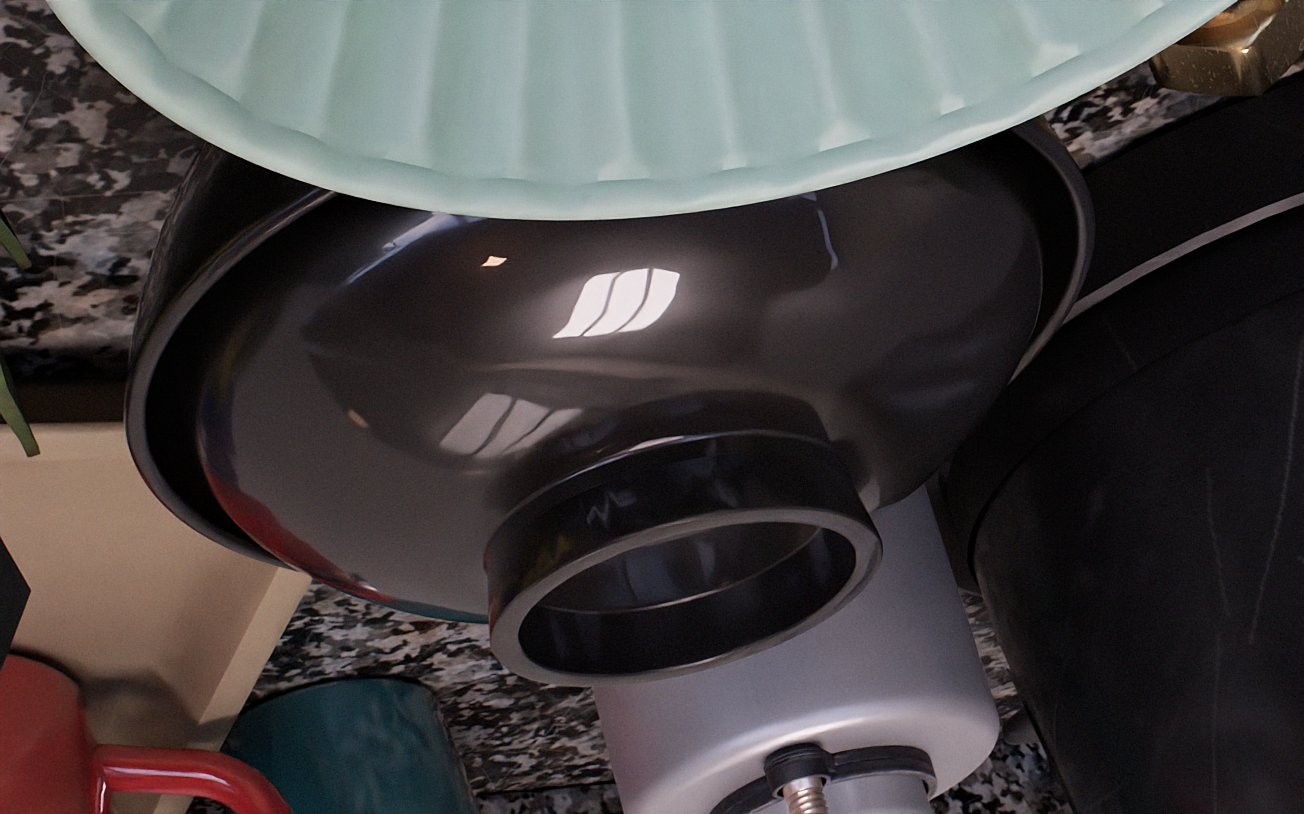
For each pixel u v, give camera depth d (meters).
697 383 0.257
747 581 0.296
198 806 0.532
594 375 0.251
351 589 0.283
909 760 0.375
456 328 0.245
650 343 0.251
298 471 0.258
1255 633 0.390
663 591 0.292
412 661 0.499
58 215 0.328
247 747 0.486
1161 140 0.408
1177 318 0.408
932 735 0.376
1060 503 0.418
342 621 0.471
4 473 0.374
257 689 0.487
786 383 0.263
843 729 0.360
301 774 0.478
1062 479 0.418
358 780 0.479
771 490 0.262
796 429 0.270
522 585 0.258
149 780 0.438
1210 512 0.398
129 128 0.317
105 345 0.359
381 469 0.256
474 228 0.242
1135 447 0.407
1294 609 0.387
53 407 0.353
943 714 0.370
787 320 0.257
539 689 0.535
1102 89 0.393
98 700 0.458
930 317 0.271
